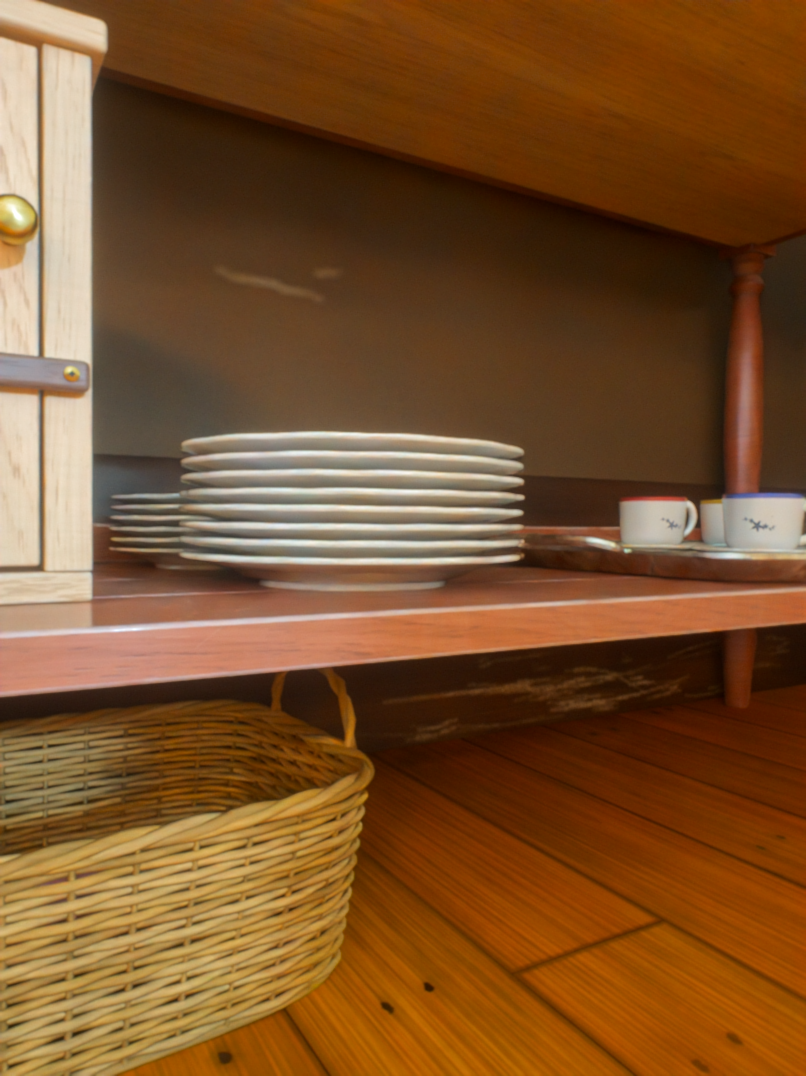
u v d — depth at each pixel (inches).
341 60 25.59
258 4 22.86
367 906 20.53
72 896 13.17
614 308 41.70
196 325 30.61
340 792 16.20
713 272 45.53
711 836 25.38
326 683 33.13
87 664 10.69
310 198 32.83
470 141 30.92
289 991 16.21
